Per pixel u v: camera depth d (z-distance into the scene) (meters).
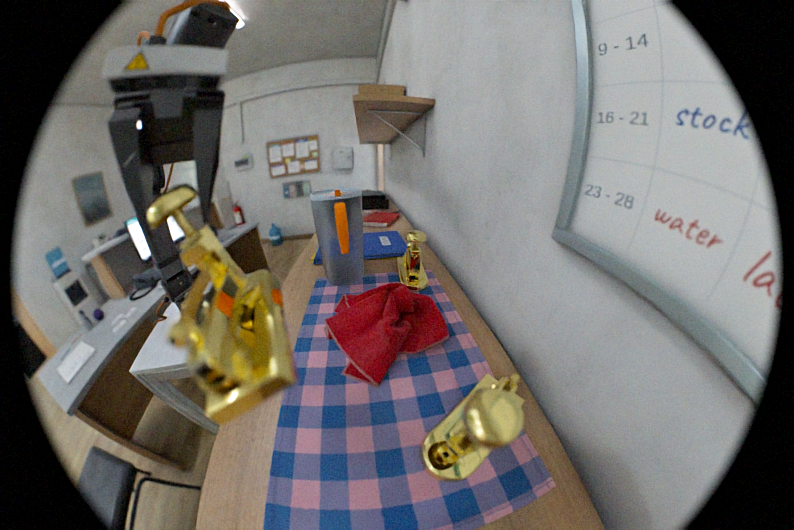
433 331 0.326
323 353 0.294
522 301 0.272
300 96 2.080
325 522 0.093
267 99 1.968
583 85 0.090
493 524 0.087
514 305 0.292
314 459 0.153
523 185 0.242
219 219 1.606
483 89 0.263
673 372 0.053
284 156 2.522
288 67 1.763
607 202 0.118
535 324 0.243
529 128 0.199
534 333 0.244
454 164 0.451
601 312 0.139
